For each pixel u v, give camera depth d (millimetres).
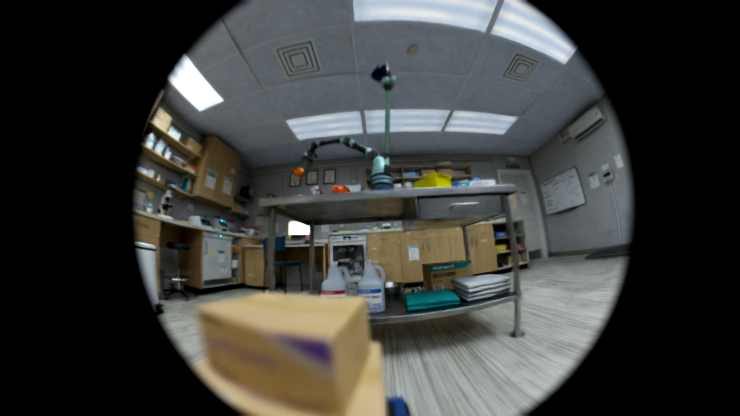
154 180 1199
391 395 510
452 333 1010
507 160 3739
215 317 183
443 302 883
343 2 989
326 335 175
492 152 3731
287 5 895
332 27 1220
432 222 1067
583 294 906
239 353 167
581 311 696
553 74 1494
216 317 183
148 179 1126
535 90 1865
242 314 209
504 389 407
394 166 3446
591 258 1837
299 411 141
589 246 2184
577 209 2511
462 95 2174
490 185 939
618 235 1522
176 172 1711
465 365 644
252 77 1560
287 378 156
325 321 219
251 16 867
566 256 2700
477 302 863
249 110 2049
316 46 1405
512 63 1525
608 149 1623
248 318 198
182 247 1389
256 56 1319
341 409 142
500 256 3060
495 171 3703
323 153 3475
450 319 1250
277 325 191
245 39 1083
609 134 1525
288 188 3549
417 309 874
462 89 2058
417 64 1727
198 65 1073
